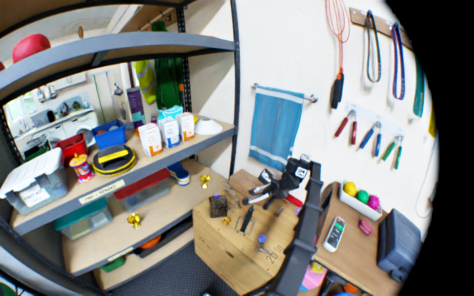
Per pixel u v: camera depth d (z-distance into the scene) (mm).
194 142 682
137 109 770
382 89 170
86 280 663
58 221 609
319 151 514
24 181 296
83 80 2157
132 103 749
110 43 311
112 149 548
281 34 428
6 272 189
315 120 486
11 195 264
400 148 139
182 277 903
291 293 124
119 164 507
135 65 1270
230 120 902
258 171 867
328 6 182
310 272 346
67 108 2089
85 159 477
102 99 2784
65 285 428
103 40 296
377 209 214
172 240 1066
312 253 167
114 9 1445
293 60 453
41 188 333
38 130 1749
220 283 832
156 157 599
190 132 693
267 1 370
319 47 330
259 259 475
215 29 669
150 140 569
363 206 264
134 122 811
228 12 548
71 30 1601
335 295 216
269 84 603
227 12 552
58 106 2215
